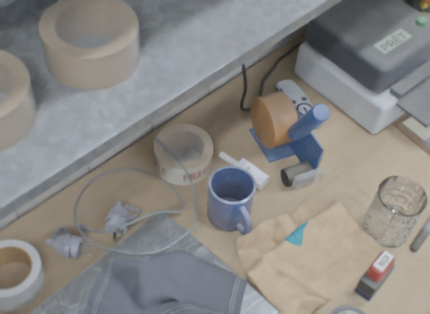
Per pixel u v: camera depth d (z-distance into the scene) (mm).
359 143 1302
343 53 1259
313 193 1218
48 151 680
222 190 1173
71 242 1074
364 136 1314
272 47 1450
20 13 794
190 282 1029
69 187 1187
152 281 994
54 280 1072
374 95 1267
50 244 1087
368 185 1239
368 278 1065
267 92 1371
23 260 1079
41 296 1054
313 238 1116
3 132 659
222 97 1352
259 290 1068
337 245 1126
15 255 1070
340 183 1237
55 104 721
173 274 1021
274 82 1390
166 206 1177
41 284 1052
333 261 1115
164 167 1183
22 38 781
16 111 656
